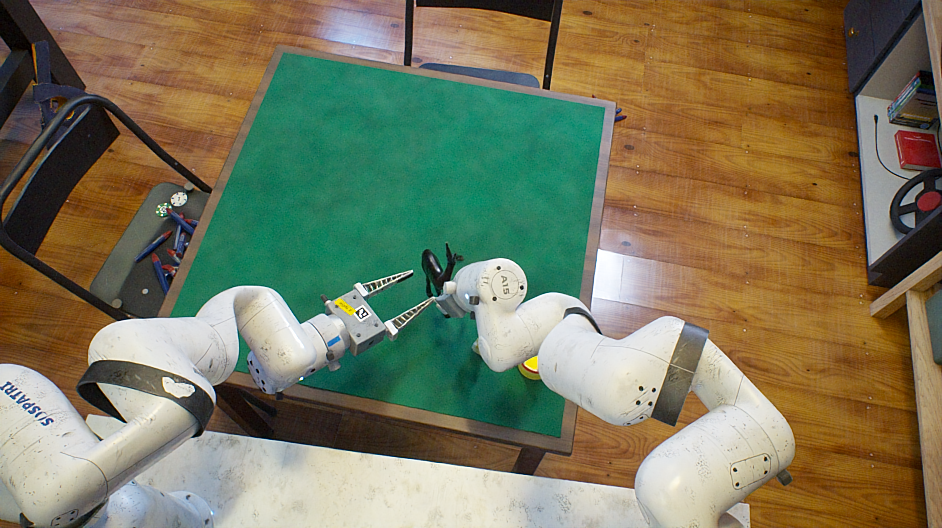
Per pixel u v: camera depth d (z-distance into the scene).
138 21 2.633
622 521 1.181
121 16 2.643
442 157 1.480
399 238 1.387
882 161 2.303
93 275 2.143
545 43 2.635
